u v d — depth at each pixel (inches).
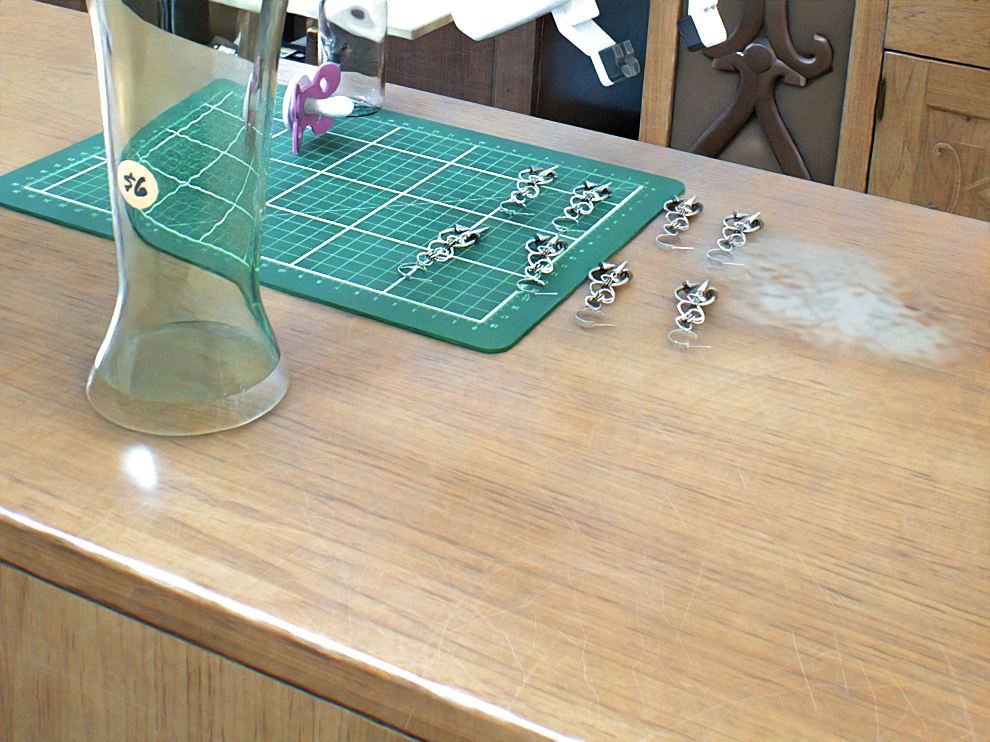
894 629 20.32
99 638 21.27
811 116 87.48
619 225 31.52
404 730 19.16
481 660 19.28
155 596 20.54
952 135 83.74
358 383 25.30
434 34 95.13
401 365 25.92
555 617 20.13
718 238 31.43
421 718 18.97
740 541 21.91
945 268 30.75
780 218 32.56
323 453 23.34
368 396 24.94
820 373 26.53
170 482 22.41
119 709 21.41
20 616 21.89
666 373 26.21
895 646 20.00
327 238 30.13
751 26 87.23
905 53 84.08
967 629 20.41
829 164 87.65
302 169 33.24
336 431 23.93
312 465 23.03
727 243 30.96
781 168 88.98
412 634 19.66
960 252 31.51
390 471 23.01
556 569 21.07
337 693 19.49
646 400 25.35
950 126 83.77
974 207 84.01
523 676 19.06
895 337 27.86
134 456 22.97
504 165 34.13
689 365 26.51
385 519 21.89
